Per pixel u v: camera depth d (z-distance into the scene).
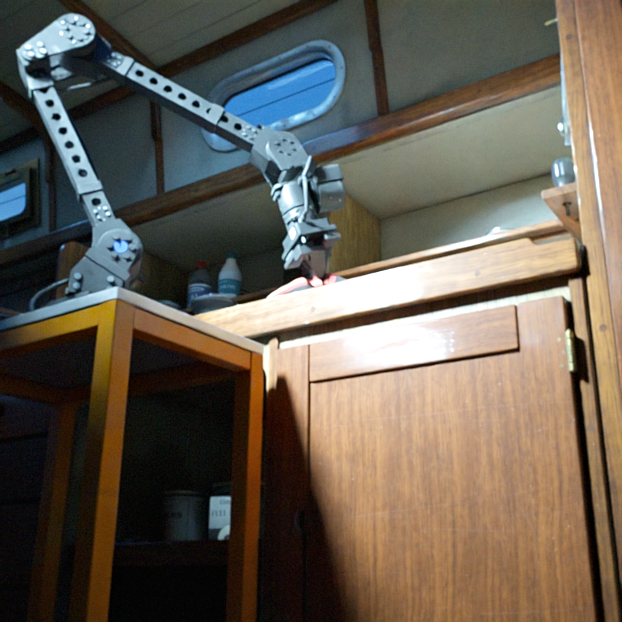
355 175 1.961
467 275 1.055
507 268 1.025
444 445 1.015
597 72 1.034
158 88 1.336
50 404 1.366
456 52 1.744
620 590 0.870
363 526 1.048
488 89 1.664
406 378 1.074
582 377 0.945
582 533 0.886
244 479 1.091
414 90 1.791
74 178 1.245
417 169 1.931
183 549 1.272
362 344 1.122
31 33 2.168
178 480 1.692
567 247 0.987
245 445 1.107
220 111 1.352
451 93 1.715
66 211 2.418
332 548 1.065
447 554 0.973
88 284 1.173
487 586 0.935
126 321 0.951
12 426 1.522
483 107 1.682
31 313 1.037
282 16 2.016
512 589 0.918
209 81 2.151
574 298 0.978
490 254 1.044
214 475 1.793
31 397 1.318
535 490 0.928
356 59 1.890
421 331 1.074
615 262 0.951
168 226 2.244
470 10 1.737
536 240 1.603
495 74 1.685
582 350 0.954
